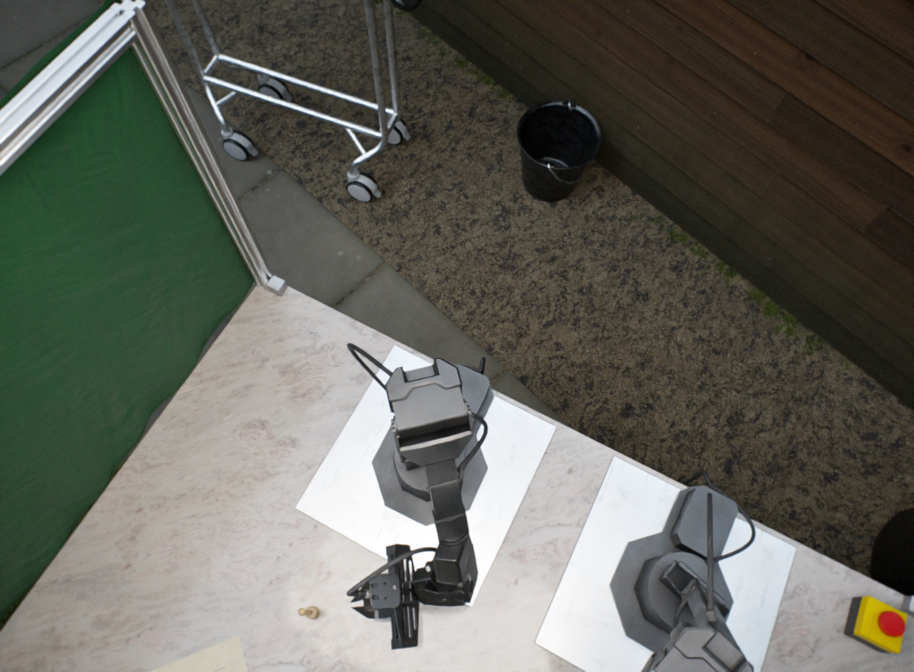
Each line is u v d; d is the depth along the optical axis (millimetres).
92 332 1011
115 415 1150
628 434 2225
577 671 1126
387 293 2398
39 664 1094
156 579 1155
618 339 2366
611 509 1231
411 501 1212
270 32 2892
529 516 1227
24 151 767
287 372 1321
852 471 2207
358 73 2819
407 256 2466
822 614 1180
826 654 1154
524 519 1225
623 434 2224
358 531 1195
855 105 1742
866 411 2296
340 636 1131
